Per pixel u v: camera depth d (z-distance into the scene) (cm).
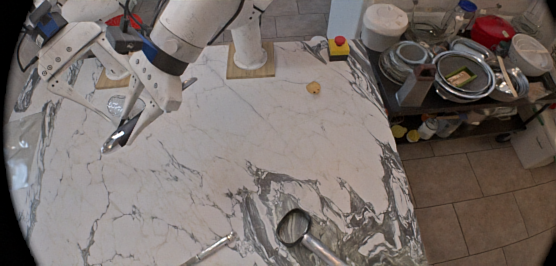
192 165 72.7
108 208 65.9
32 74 94.1
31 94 88.1
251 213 65.7
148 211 65.7
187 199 67.6
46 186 68.5
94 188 68.7
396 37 125.5
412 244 61.2
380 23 122.3
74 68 94.4
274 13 249.0
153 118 38.4
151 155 74.3
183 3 31.0
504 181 157.7
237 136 77.6
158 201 67.2
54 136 77.8
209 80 89.4
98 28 37.6
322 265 59.3
